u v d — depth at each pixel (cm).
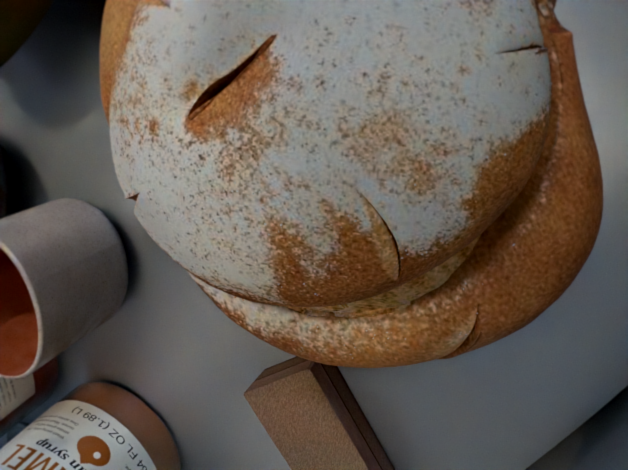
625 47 16.9
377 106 11.7
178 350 29.9
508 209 16.9
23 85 24.8
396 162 12.4
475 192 13.1
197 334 29.1
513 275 17.5
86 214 25.3
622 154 19.0
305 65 11.4
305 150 12.5
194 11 11.5
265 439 31.1
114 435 28.9
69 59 23.4
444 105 11.6
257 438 31.2
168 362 30.5
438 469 28.7
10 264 27.3
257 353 28.5
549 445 26.2
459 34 10.8
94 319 26.0
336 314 20.0
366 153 12.3
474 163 12.5
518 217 16.7
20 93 25.1
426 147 12.1
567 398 24.8
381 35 10.8
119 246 26.6
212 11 11.4
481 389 25.9
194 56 12.1
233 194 13.6
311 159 12.6
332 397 25.7
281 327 20.8
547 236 16.5
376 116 11.8
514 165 12.9
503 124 12.0
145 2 12.4
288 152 12.6
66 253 22.9
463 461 28.1
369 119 11.9
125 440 29.3
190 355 29.9
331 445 26.4
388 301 18.7
